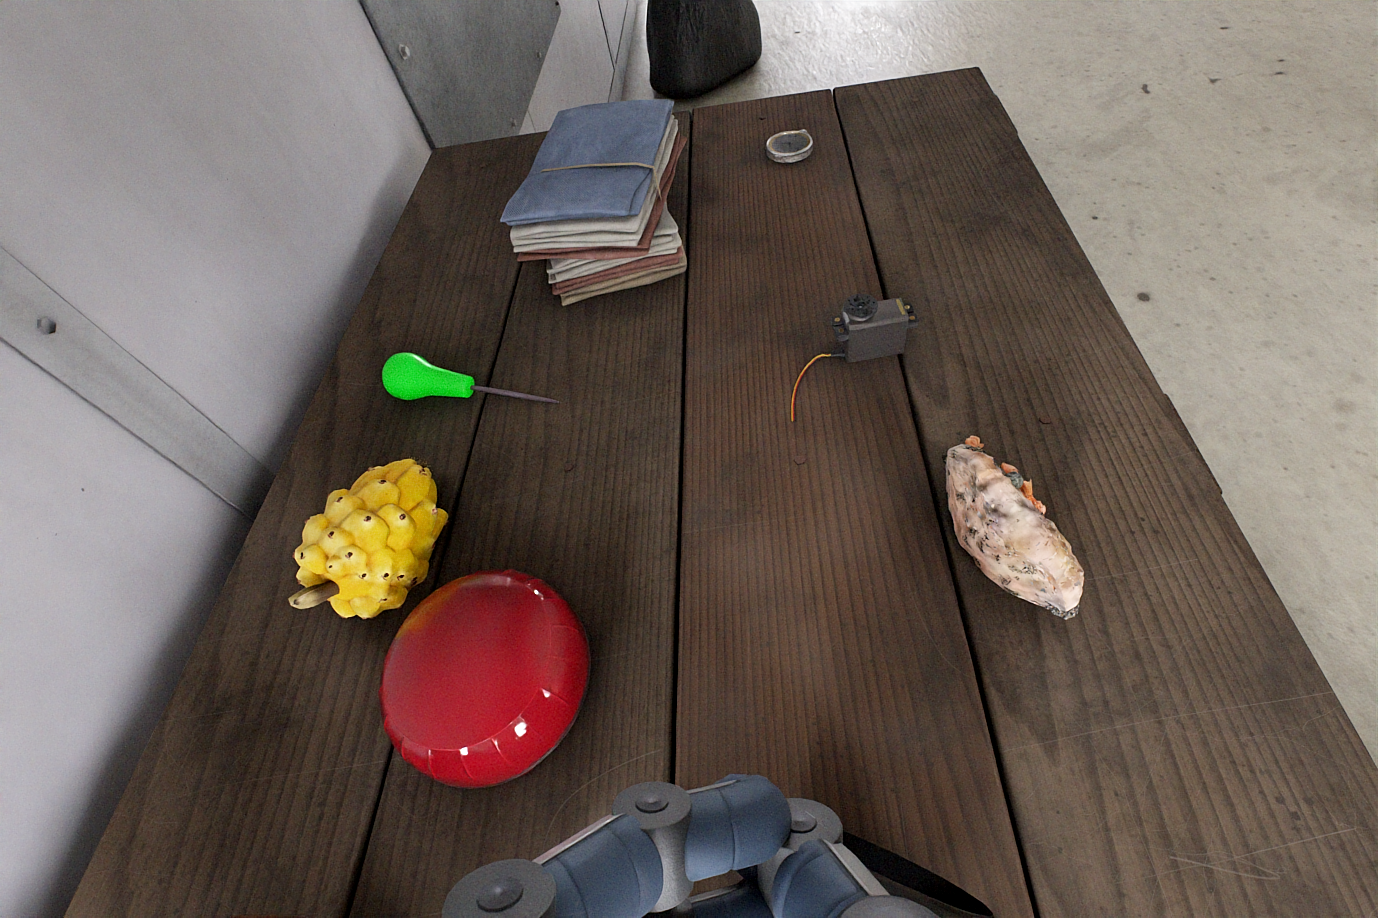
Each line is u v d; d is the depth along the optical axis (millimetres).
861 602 350
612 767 319
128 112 448
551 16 1444
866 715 316
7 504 359
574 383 483
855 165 597
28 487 370
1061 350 431
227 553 499
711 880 285
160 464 450
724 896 133
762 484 405
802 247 537
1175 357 1210
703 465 420
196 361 485
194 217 493
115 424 421
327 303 638
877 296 489
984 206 533
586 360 496
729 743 318
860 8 2335
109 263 426
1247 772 278
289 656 383
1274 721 288
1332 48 1728
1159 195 1487
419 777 330
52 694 374
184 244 483
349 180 687
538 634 320
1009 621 332
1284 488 1027
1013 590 326
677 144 561
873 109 651
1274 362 1170
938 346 450
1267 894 254
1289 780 275
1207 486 358
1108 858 268
